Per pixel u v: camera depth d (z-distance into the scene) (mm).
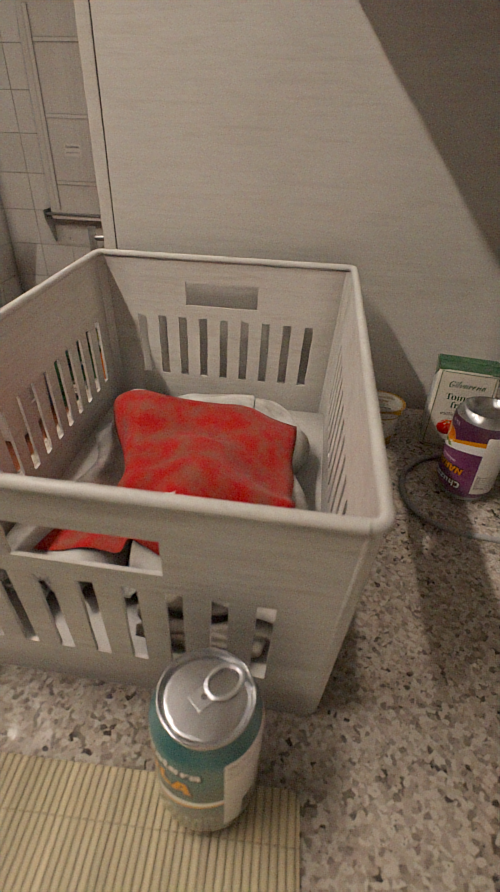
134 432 538
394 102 550
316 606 288
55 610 441
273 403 635
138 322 698
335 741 361
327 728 368
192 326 688
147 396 576
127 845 305
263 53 543
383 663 412
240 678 279
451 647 425
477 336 682
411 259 639
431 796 334
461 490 570
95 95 593
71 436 613
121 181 641
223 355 760
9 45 1873
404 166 582
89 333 646
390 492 260
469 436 535
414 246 630
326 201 617
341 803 329
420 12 505
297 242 650
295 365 694
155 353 719
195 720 262
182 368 784
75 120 1926
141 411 557
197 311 676
